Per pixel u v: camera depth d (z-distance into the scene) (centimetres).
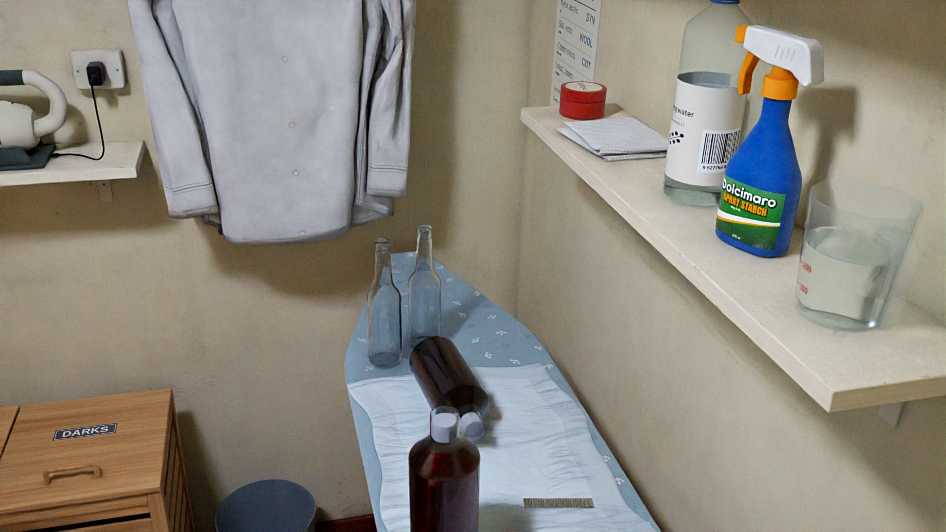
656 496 138.9
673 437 130.8
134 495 157.5
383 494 118.4
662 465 135.6
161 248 181.5
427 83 180.1
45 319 182.1
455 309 167.6
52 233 174.3
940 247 75.4
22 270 176.2
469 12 175.7
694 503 125.9
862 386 66.0
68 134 166.5
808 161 92.5
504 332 159.9
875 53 81.1
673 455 131.4
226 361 197.5
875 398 66.8
